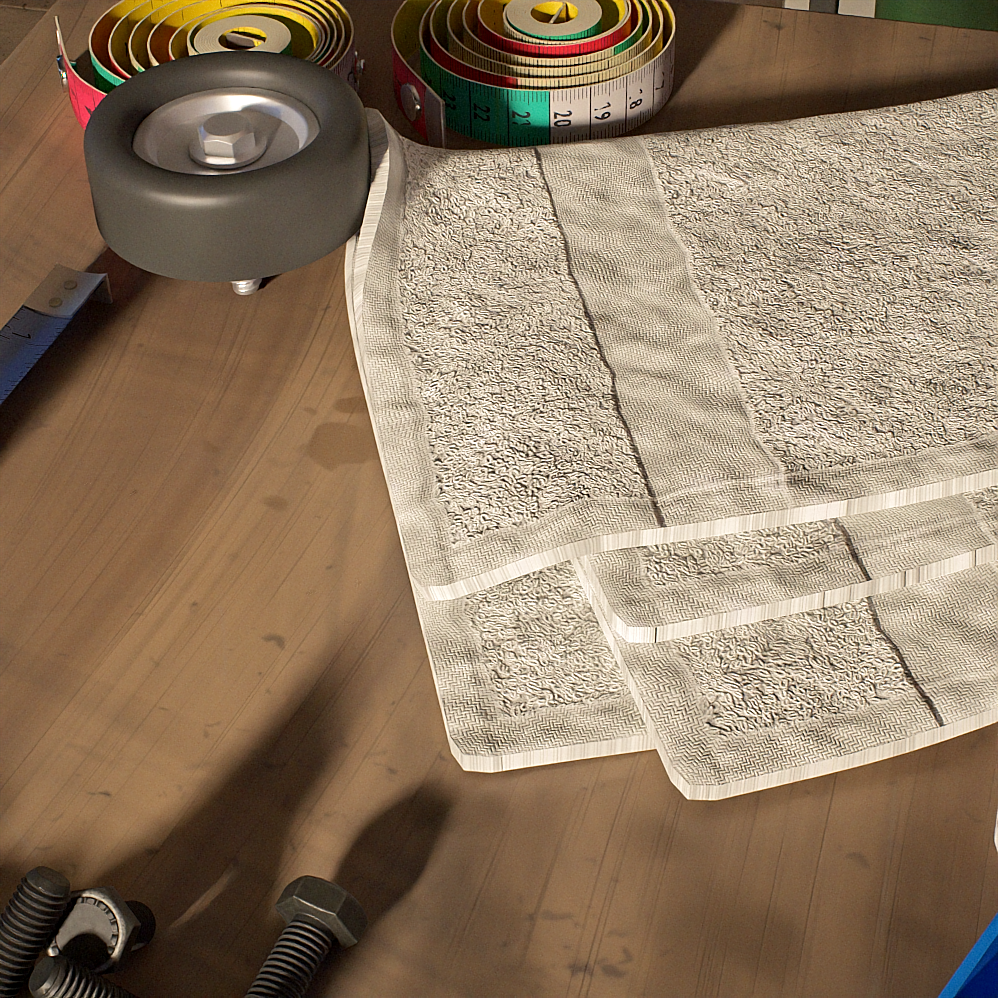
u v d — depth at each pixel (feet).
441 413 1.421
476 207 1.572
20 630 1.341
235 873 1.193
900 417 1.387
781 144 1.628
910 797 1.224
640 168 1.600
